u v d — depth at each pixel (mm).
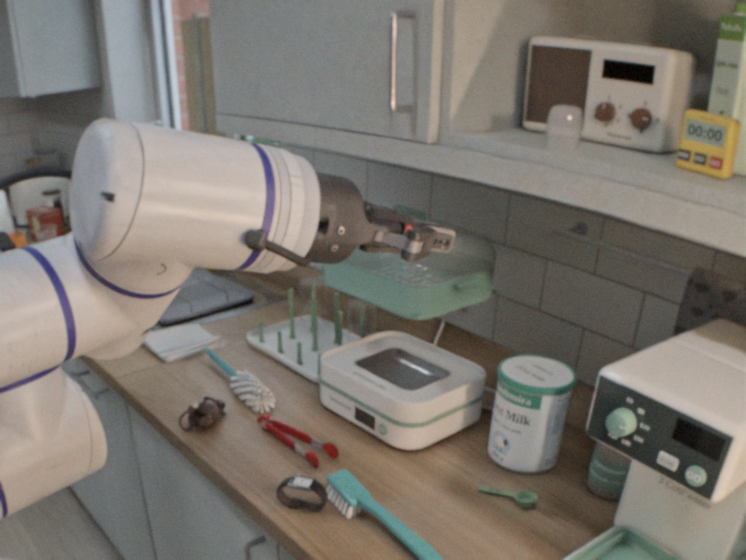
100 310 534
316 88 1038
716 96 699
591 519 1033
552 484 1110
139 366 1512
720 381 701
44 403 898
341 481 1056
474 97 880
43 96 2969
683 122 686
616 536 931
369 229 551
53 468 925
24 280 492
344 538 1014
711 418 642
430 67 842
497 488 1105
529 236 1186
